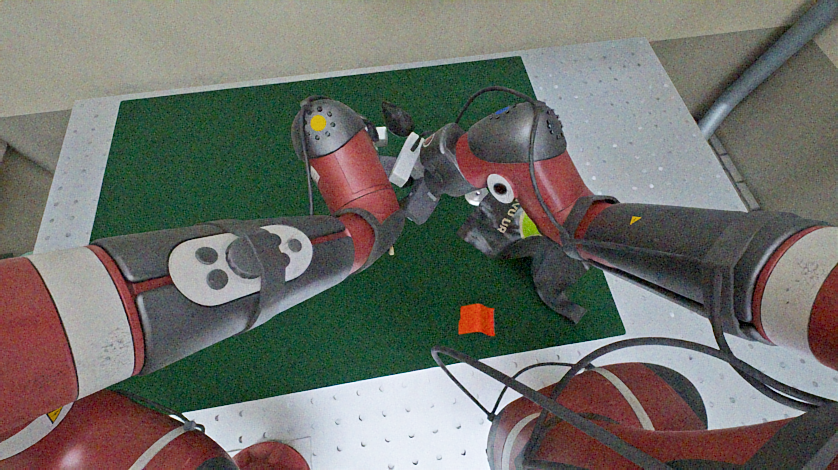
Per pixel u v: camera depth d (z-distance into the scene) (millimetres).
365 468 744
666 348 833
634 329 849
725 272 245
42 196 1519
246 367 807
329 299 869
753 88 1664
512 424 390
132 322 202
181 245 235
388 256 914
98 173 1004
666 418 421
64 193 978
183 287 222
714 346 835
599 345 834
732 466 128
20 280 177
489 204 967
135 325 203
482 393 791
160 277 220
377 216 397
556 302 864
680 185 1007
